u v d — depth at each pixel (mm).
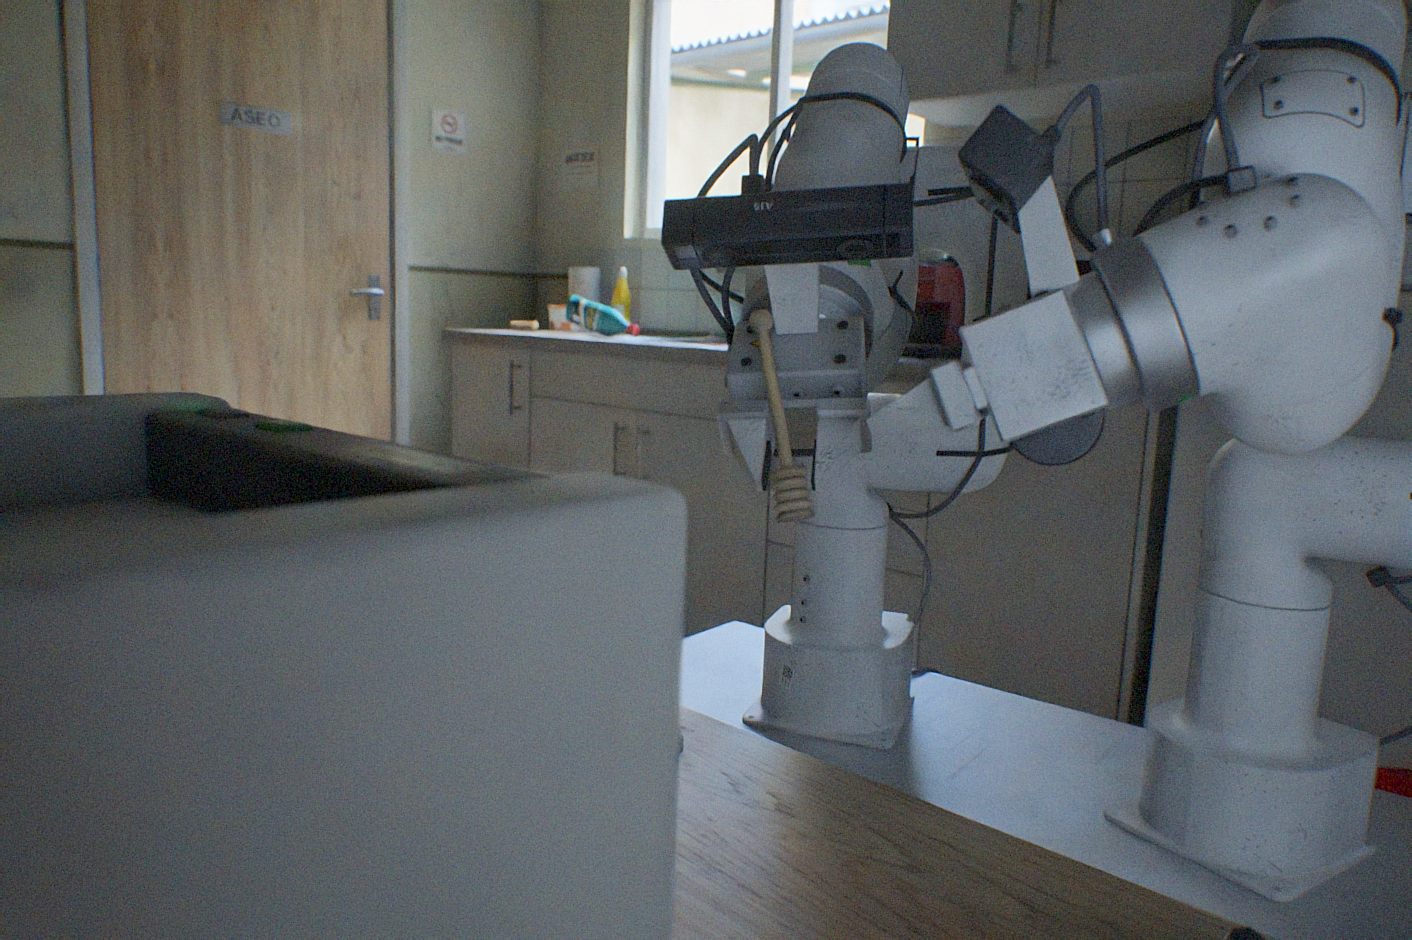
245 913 218
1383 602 1689
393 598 235
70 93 2805
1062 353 445
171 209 3044
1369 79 481
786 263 529
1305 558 672
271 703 217
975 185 456
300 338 3383
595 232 3797
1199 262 424
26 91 2743
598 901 298
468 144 3748
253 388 3291
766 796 588
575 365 3034
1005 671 2181
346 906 236
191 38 3024
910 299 678
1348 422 452
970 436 817
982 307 804
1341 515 633
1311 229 408
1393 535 622
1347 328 421
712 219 514
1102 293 447
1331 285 409
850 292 572
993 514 2168
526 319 4039
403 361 3653
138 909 202
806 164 660
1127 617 2003
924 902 488
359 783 235
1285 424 452
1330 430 452
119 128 2917
